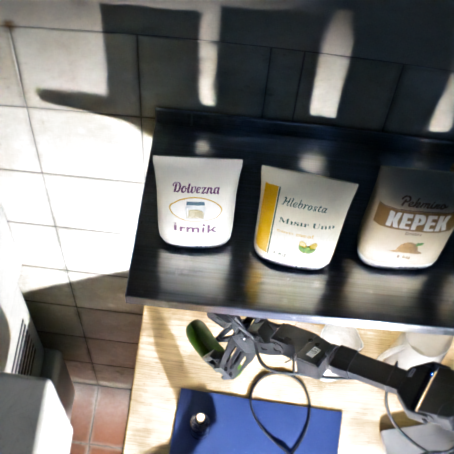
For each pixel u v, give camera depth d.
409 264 1.197
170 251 1.220
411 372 1.307
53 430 1.357
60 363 2.159
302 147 1.331
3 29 1.185
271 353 1.435
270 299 1.187
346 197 1.073
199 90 1.274
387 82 1.211
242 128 1.334
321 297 1.192
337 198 1.074
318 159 1.320
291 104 1.281
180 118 1.327
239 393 1.650
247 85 1.252
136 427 1.602
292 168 1.308
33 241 1.760
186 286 1.192
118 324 2.105
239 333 1.474
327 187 1.072
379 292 1.200
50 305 2.048
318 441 1.600
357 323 1.182
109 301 1.987
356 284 1.206
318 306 1.184
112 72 1.255
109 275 1.866
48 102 1.333
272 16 1.120
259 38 1.161
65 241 1.745
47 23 1.170
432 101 1.235
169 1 1.113
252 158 1.314
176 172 1.093
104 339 2.206
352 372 1.344
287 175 1.069
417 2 1.063
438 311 1.188
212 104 1.301
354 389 1.664
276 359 1.692
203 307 1.184
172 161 1.086
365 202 1.281
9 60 1.247
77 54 1.224
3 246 1.544
